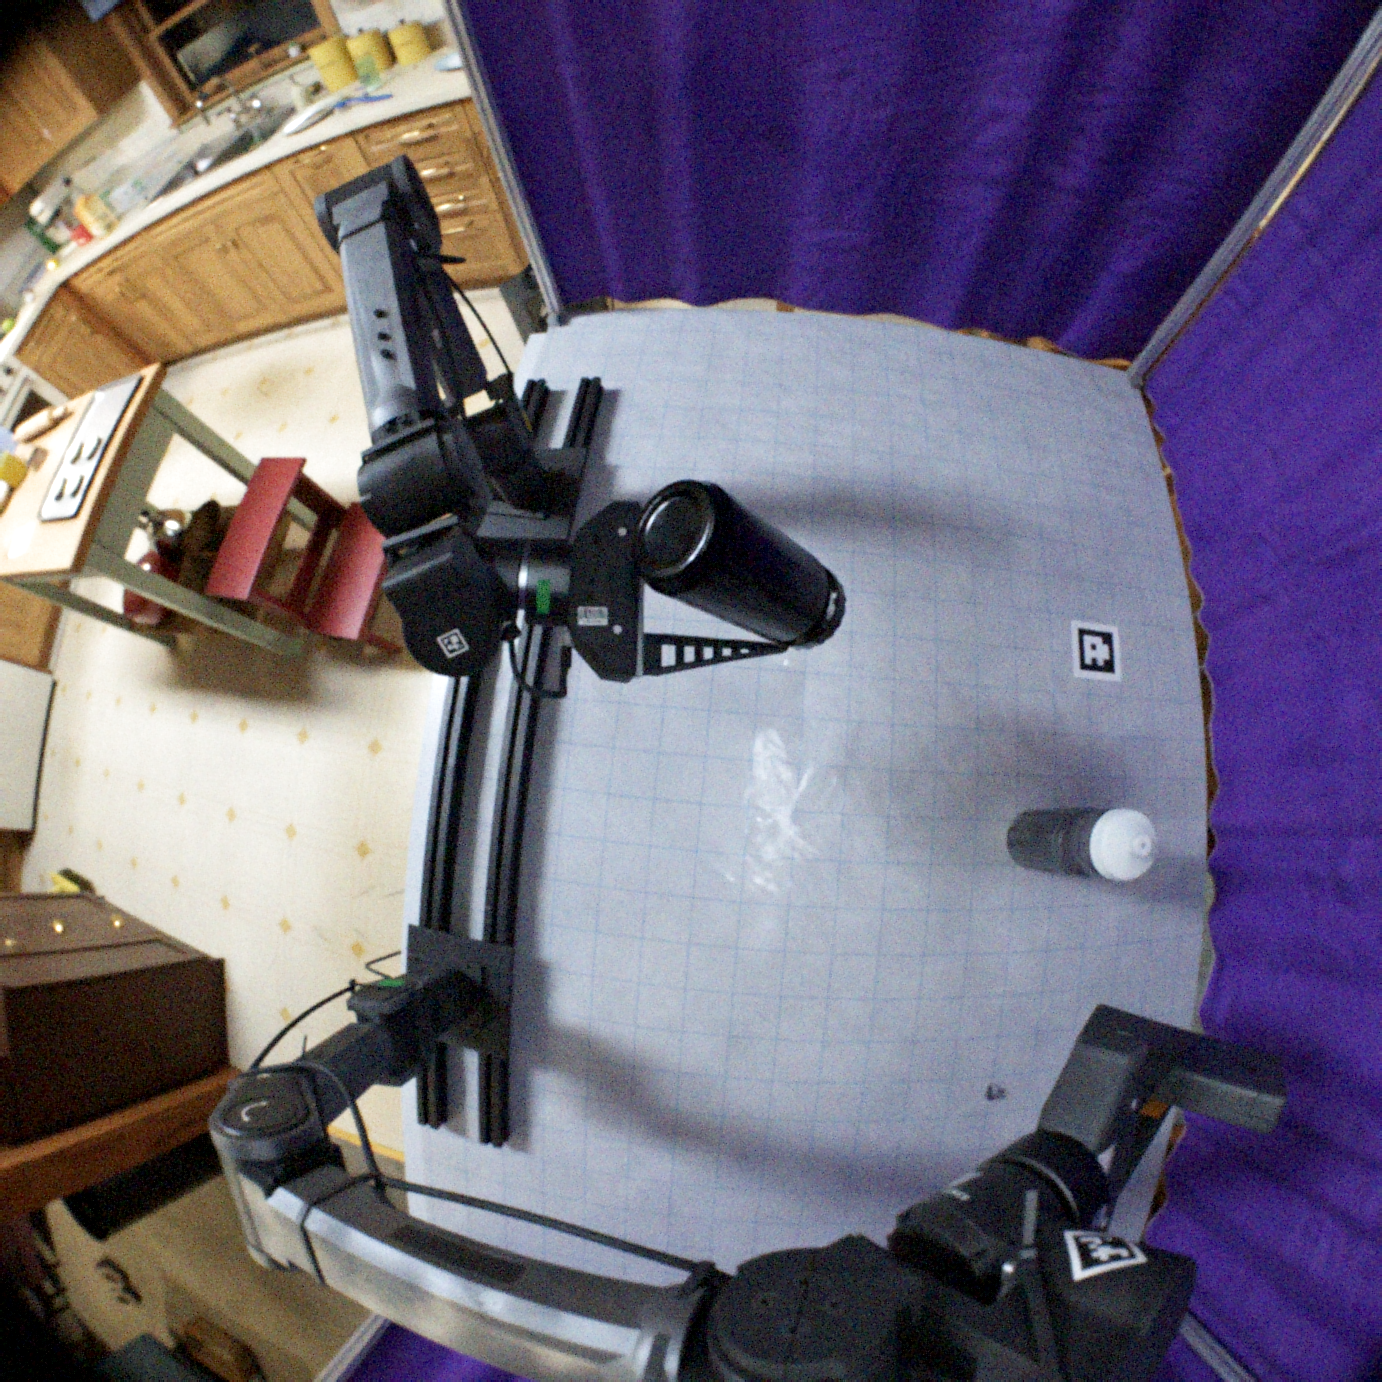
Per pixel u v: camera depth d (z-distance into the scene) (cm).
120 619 130.6
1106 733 64.8
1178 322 64.7
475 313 48.5
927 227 64.0
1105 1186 15.5
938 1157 52.1
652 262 74.8
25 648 137.9
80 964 80.2
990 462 74.3
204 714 149.9
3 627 124.8
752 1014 57.5
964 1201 15.1
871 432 75.4
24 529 72.1
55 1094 53.9
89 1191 60.2
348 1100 20.8
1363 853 36.1
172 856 137.2
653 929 60.0
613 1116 54.1
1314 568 46.4
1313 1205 25.7
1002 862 61.3
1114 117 39.8
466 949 55.8
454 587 28.9
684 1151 53.0
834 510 72.3
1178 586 69.8
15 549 70.8
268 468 115.3
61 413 77.5
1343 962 35.0
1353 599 40.6
